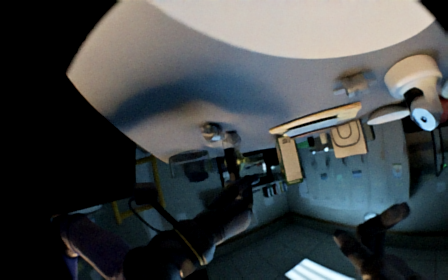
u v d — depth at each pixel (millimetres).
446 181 499
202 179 2216
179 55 53
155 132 147
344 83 121
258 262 2193
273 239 3000
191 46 50
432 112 54
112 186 127
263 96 159
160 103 94
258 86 131
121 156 171
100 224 589
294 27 51
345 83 119
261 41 58
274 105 195
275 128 324
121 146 169
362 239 88
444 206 500
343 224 2226
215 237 145
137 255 57
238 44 55
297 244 2548
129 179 213
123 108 62
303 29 53
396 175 1052
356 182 1579
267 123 285
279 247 2599
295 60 93
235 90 128
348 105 223
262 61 90
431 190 743
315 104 216
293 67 104
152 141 170
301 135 390
